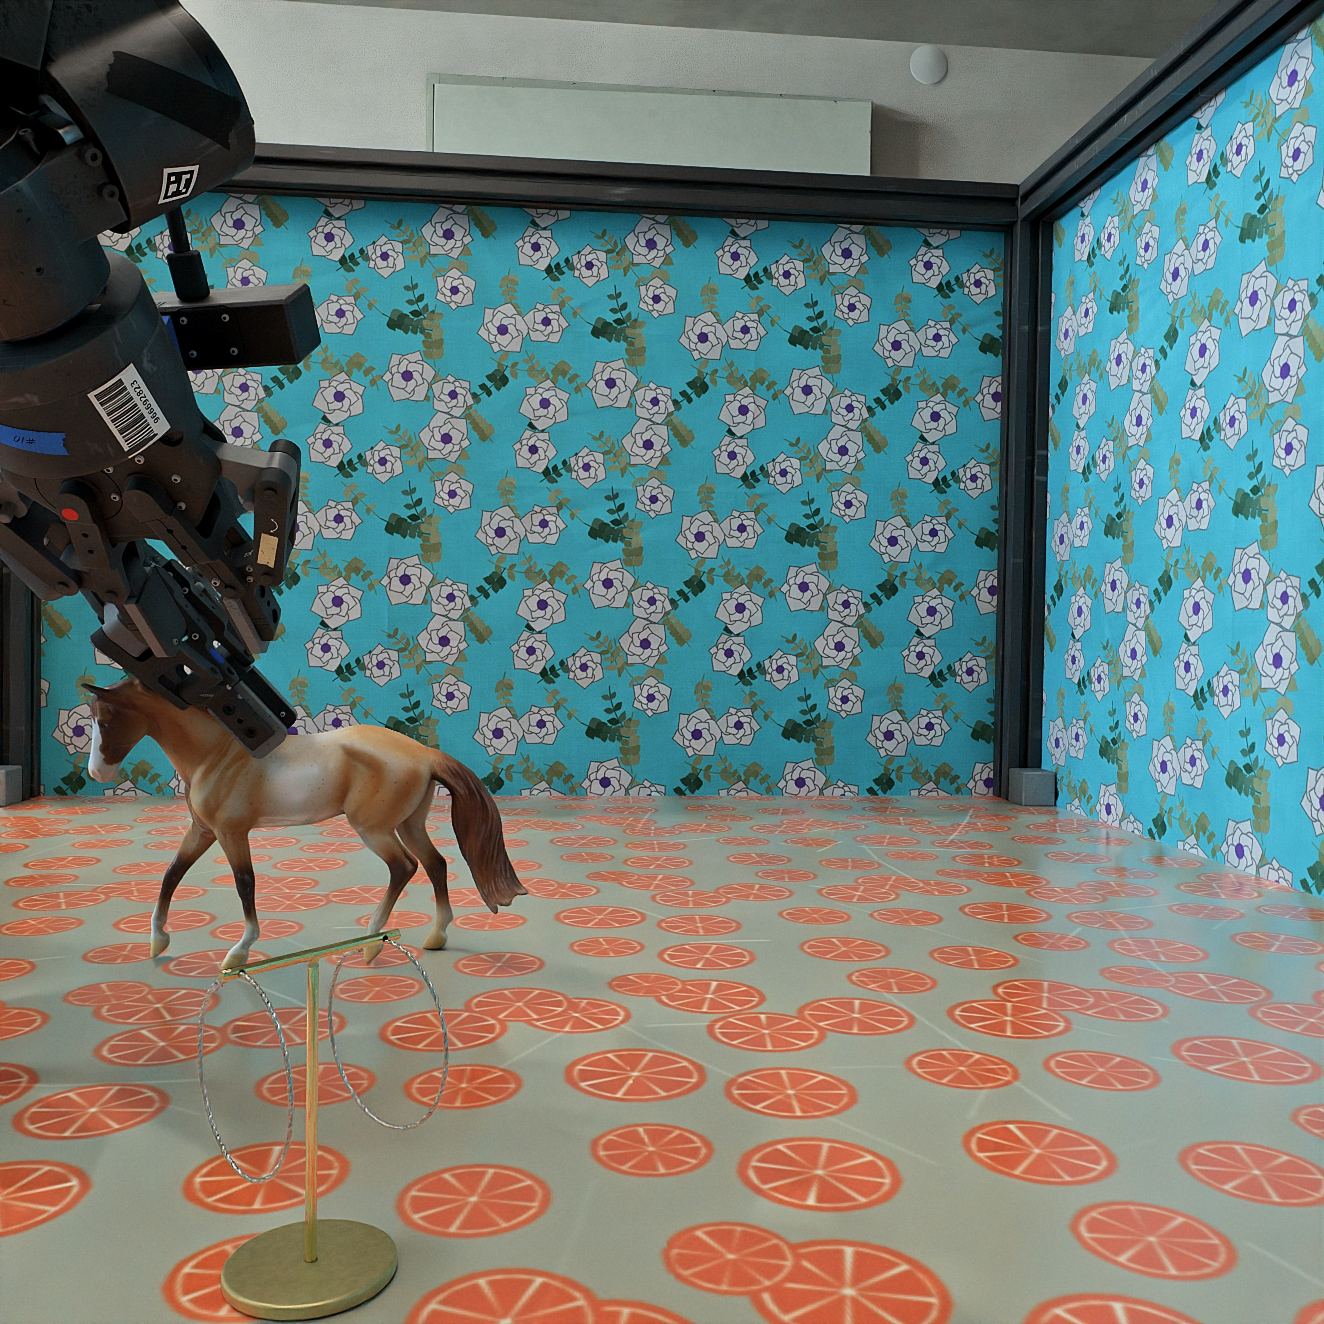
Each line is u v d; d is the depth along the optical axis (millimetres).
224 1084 471
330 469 1257
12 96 376
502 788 1283
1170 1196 389
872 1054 515
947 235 1319
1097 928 742
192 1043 517
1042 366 1293
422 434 1266
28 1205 372
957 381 1324
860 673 1321
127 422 408
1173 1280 338
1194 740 1002
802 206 1262
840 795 1321
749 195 1256
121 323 393
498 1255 347
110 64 369
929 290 1318
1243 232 941
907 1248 354
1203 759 989
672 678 1299
